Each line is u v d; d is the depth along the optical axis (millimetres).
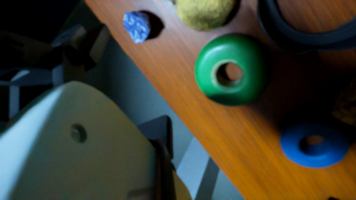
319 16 192
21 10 1380
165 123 169
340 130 211
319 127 215
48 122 55
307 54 209
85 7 1210
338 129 211
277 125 256
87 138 61
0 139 54
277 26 199
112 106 78
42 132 52
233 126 278
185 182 671
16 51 71
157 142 103
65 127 56
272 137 266
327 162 229
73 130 60
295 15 198
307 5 191
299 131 224
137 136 87
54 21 1329
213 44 215
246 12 211
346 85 208
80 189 53
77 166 55
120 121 80
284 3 196
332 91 217
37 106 60
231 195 1516
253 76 214
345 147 215
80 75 91
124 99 1440
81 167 56
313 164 236
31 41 81
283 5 197
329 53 203
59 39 113
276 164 283
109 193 61
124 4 251
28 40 80
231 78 248
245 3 207
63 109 59
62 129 55
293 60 216
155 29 253
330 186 270
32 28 1421
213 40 217
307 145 249
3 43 69
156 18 246
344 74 206
